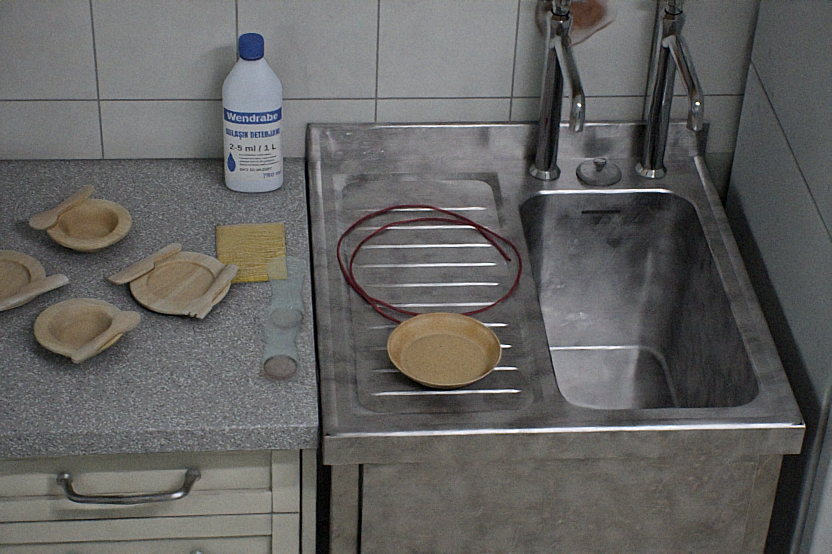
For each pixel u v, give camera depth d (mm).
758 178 2595
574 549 2377
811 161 2350
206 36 2582
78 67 2595
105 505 2339
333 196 2636
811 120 2348
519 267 2509
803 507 2421
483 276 2505
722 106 2719
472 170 2704
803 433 2279
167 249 2482
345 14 2578
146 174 2661
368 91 2655
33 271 2443
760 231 2588
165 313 2388
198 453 2300
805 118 2373
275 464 2321
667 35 2561
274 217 2586
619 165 2730
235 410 2251
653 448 2275
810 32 2348
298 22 2580
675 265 2732
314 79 2636
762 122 2571
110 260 2489
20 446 2217
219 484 2344
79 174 2654
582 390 2749
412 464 2267
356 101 2663
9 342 2341
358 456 2244
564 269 2746
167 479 2332
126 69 2603
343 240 2556
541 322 2417
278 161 2612
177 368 2311
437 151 2713
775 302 2520
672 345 2770
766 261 2561
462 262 2524
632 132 2720
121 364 2314
